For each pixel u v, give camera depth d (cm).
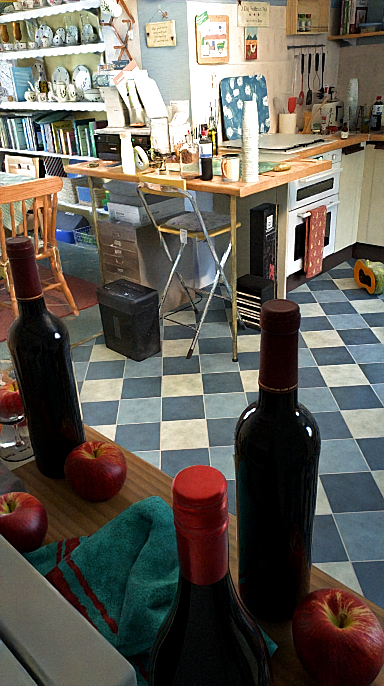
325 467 206.2
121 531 57.5
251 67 353.1
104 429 235.6
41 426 67.8
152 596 49.7
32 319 63.0
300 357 283.4
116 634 50.2
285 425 42.8
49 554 59.7
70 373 67.1
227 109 343.5
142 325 280.4
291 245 340.1
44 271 426.1
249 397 252.0
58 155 452.3
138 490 69.9
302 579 50.0
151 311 282.1
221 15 319.0
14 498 60.9
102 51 382.3
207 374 272.8
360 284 362.3
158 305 285.1
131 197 312.3
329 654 43.9
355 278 369.1
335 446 217.0
